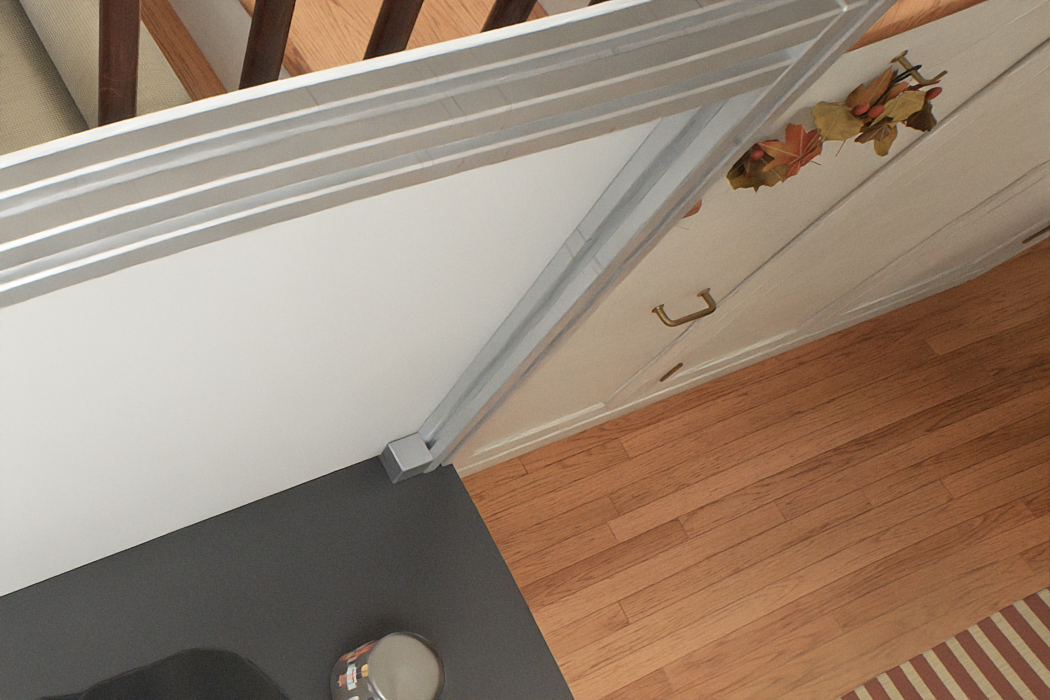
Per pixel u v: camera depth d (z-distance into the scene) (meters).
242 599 0.869
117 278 0.426
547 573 1.747
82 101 0.984
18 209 0.326
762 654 1.706
